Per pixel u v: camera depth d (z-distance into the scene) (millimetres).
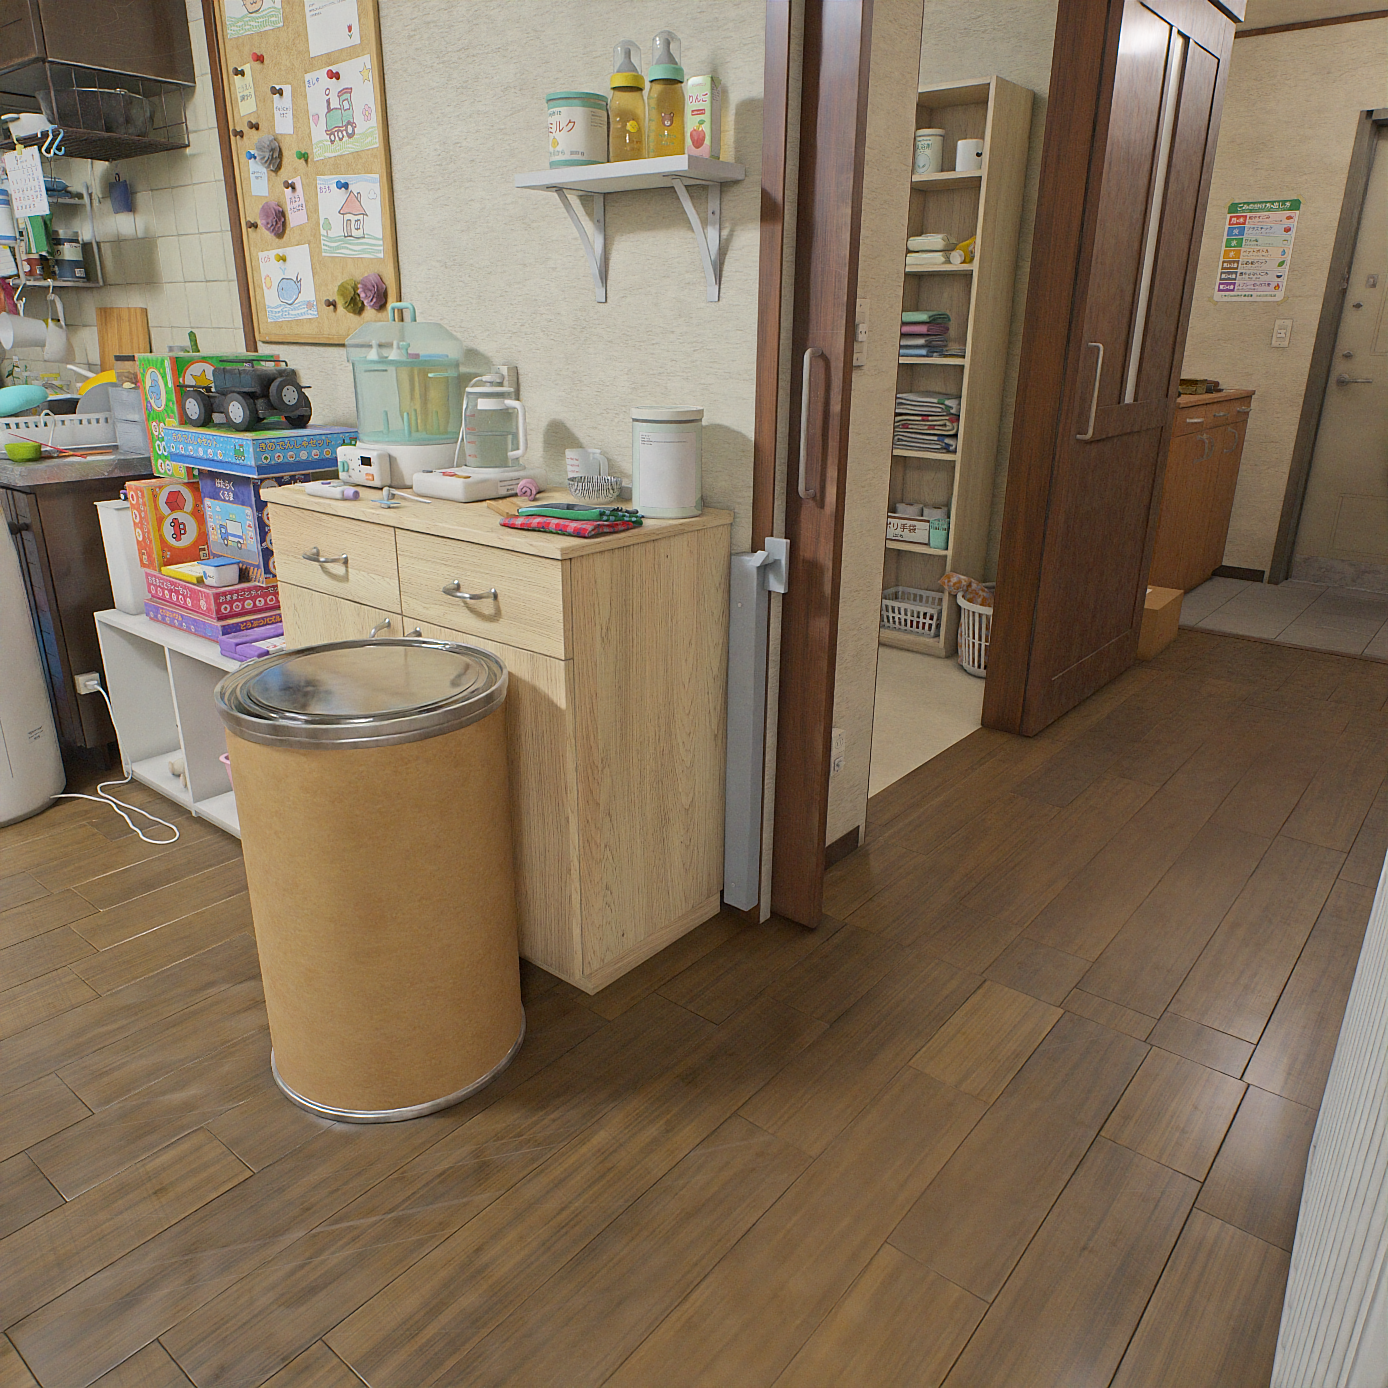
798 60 1653
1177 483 4239
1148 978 1989
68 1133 1585
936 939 2109
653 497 1823
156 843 2463
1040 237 2765
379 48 2197
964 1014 1880
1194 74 2996
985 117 3572
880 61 1859
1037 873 2369
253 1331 1277
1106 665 3568
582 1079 1709
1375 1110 818
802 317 1787
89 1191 1480
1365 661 3915
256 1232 1416
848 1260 1382
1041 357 2842
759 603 1900
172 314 3025
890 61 1882
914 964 2026
